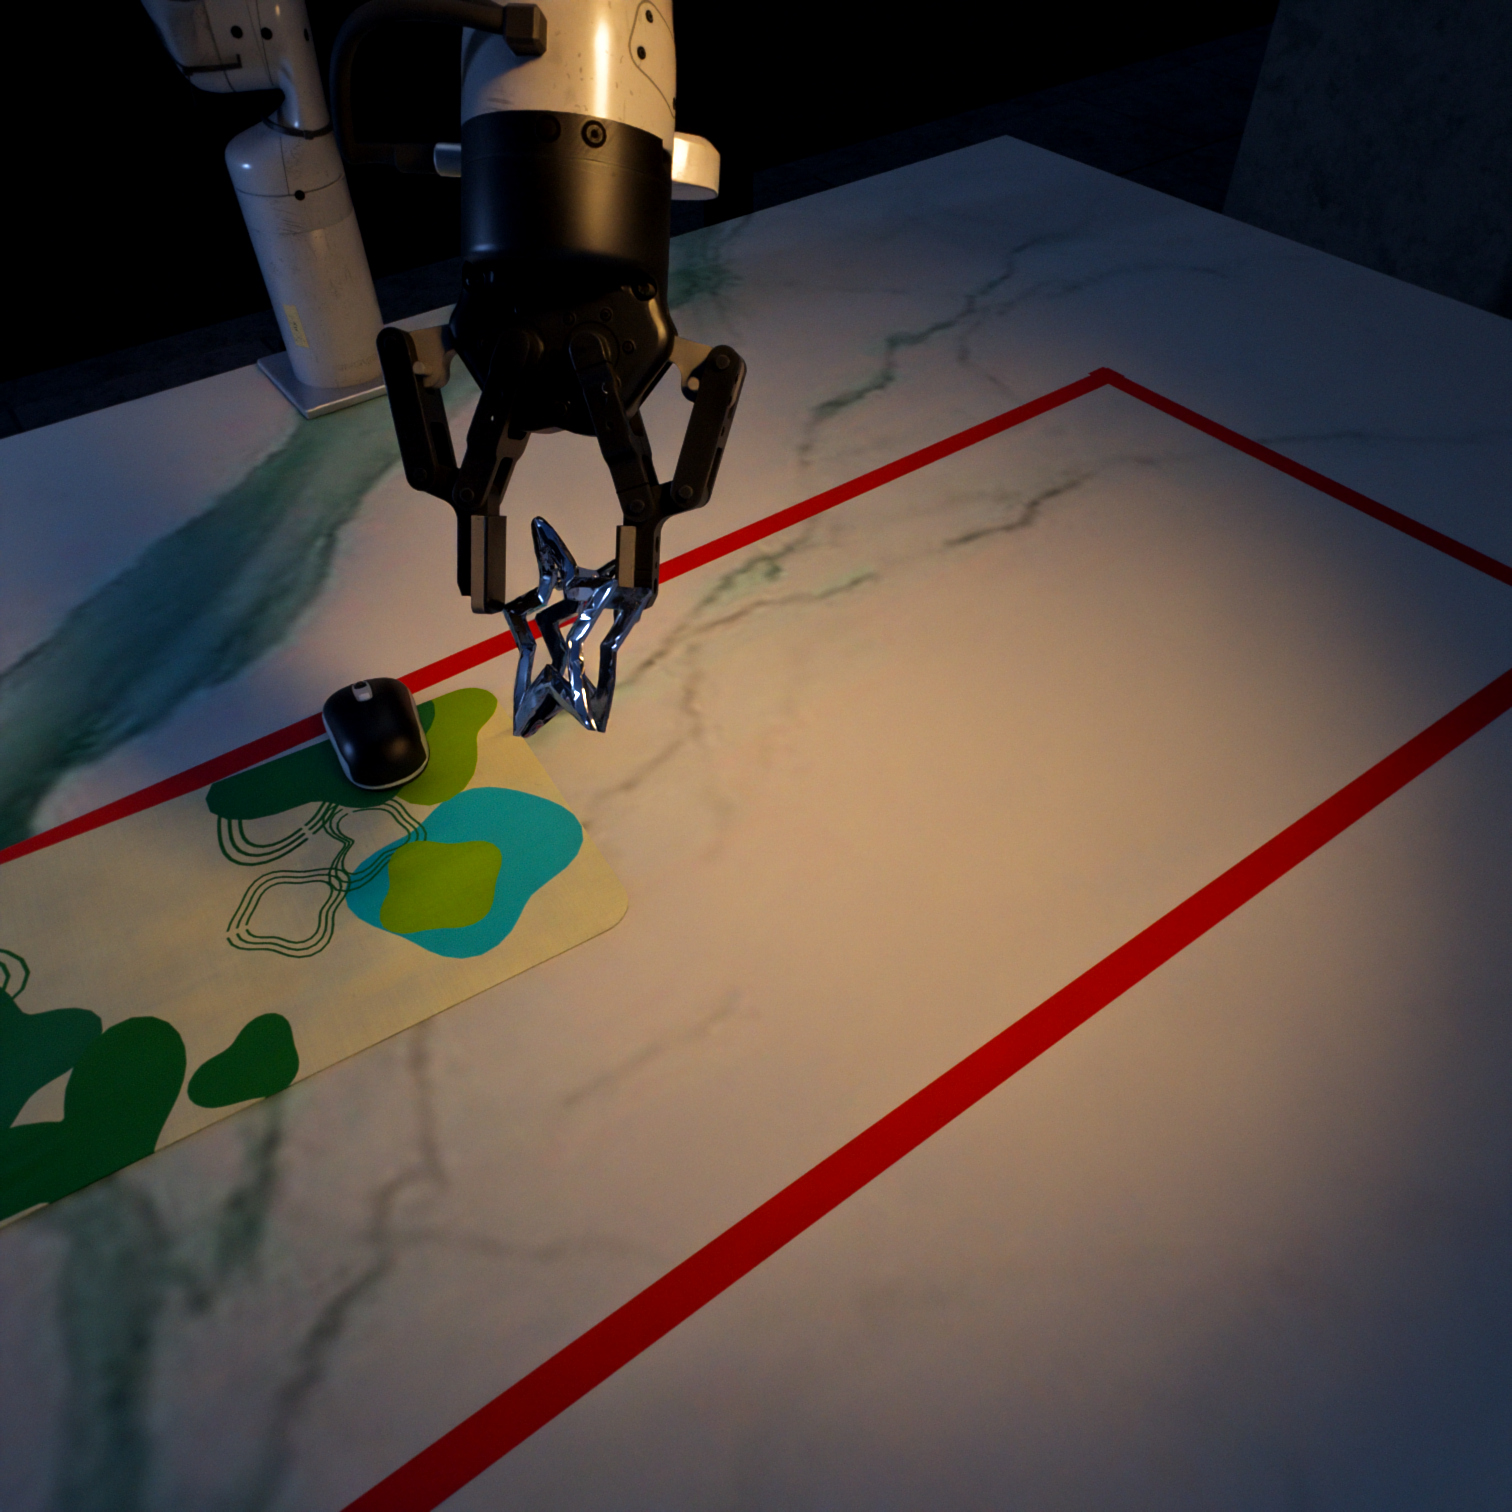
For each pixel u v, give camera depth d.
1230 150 3.795
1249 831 0.706
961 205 1.395
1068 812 0.719
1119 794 0.729
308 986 0.636
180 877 0.691
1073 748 0.757
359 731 0.726
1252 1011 0.619
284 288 1.022
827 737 0.768
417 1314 0.518
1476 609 0.850
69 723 0.788
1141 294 1.220
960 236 1.332
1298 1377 0.495
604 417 0.420
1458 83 2.382
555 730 0.776
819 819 0.718
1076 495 0.962
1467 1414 0.485
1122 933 0.655
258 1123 0.583
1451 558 0.893
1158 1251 0.532
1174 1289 0.521
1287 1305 0.515
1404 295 1.207
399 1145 0.573
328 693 0.805
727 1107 0.585
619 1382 0.497
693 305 1.219
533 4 0.367
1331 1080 0.590
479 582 0.444
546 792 0.735
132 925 0.667
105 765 0.760
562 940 0.655
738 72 3.006
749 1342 0.508
